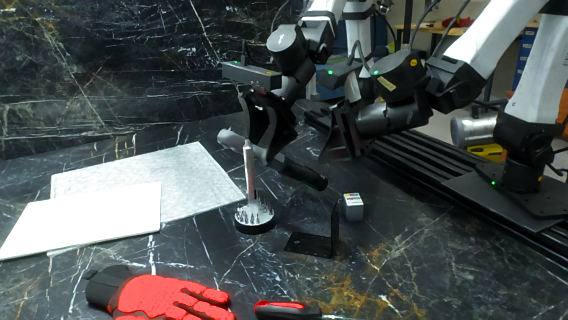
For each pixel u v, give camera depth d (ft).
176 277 2.195
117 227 2.621
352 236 2.426
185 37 4.196
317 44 2.535
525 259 2.148
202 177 3.244
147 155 3.729
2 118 3.743
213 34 4.312
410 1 11.883
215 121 4.526
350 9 3.132
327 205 2.762
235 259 2.301
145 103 4.263
